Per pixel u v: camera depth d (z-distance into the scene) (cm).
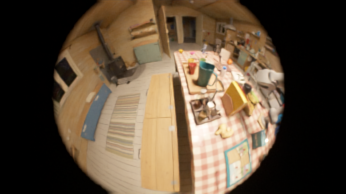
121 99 157.2
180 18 283.5
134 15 131.8
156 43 201.9
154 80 114.0
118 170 56.0
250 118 28.9
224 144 25.8
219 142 27.4
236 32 157.7
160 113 76.5
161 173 36.8
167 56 280.2
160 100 87.6
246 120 29.4
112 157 71.2
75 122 64.8
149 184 28.1
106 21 100.0
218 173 15.7
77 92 84.0
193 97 49.1
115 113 132.3
